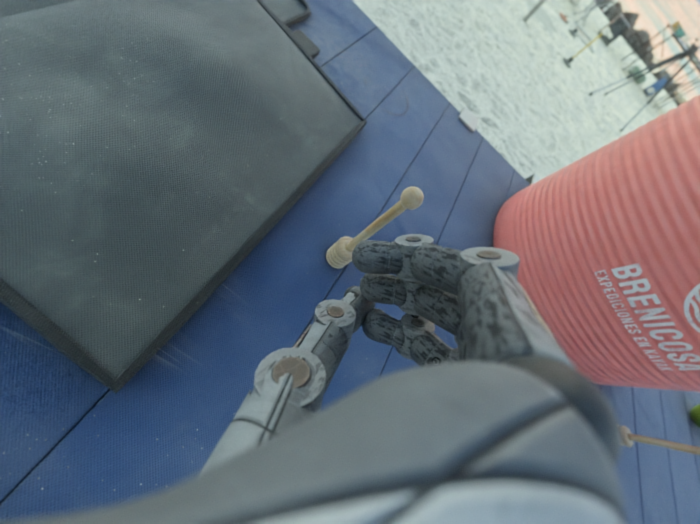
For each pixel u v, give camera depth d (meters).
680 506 0.347
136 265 0.159
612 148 0.267
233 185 0.197
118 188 0.157
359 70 0.334
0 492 0.123
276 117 0.227
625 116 4.603
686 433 0.412
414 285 0.114
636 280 0.219
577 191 0.266
